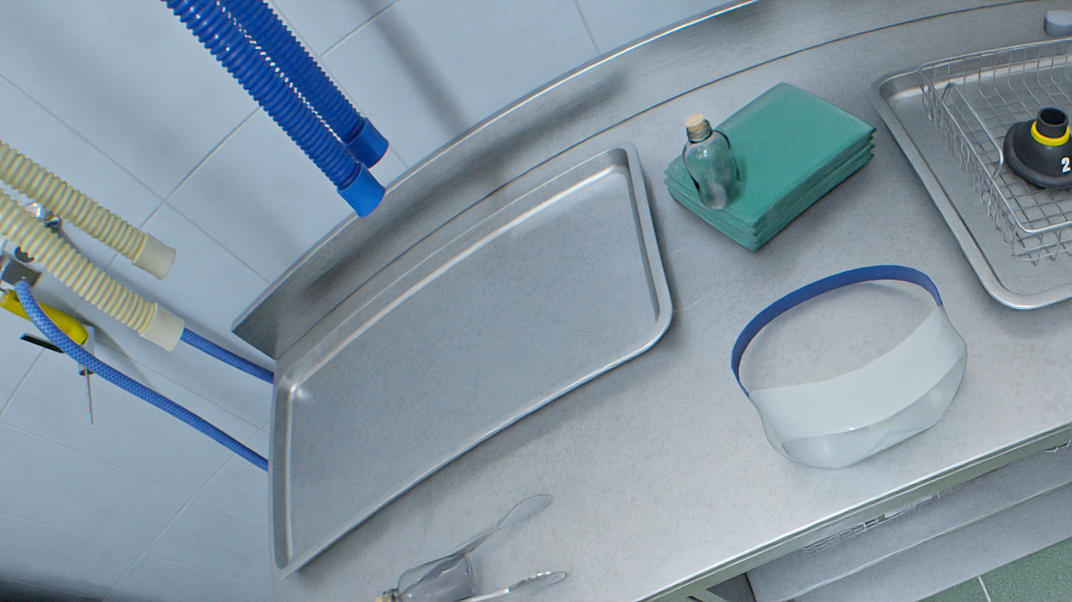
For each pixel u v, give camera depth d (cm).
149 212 27.7
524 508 51.3
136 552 58.8
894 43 64.6
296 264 48.4
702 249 58.1
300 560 48.4
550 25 45.7
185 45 19.4
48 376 27.6
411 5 33.3
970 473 57.1
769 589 90.3
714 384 55.3
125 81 17.0
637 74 56.8
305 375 55.2
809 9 58.5
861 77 63.2
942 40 64.8
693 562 52.3
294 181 40.1
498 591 49.4
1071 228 58.5
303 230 46.2
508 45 44.9
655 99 61.7
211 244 37.0
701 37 56.2
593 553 52.3
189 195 30.5
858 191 59.5
